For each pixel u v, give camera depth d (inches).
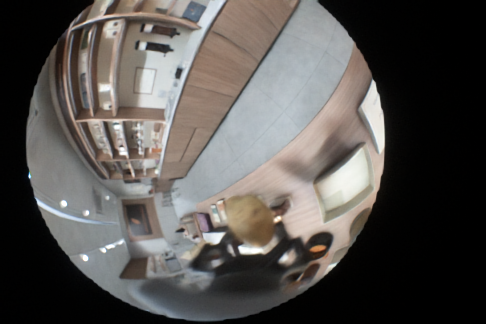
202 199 93.97
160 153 79.71
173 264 65.71
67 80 13.12
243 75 43.94
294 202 9.76
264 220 4.72
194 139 71.73
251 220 4.89
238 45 30.98
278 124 38.93
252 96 49.26
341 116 5.00
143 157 75.03
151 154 80.85
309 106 26.63
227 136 66.29
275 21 20.21
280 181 12.04
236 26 23.79
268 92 41.40
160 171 91.02
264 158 45.04
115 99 36.55
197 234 60.12
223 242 4.53
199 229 58.31
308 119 27.66
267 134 43.72
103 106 38.22
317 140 8.03
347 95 3.64
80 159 56.44
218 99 51.80
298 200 9.33
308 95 26.16
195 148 81.12
